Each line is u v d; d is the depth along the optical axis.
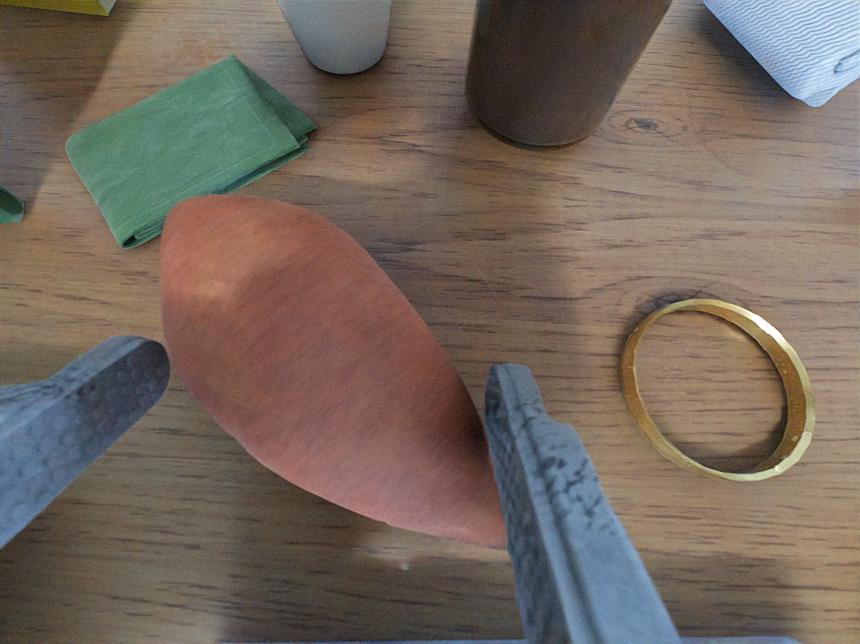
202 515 0.125
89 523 0.124
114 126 0.167
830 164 0.181
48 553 0.121
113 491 0.127
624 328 0.151
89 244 0.156
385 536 0.125
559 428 0.080
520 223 0.165
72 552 0.121
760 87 0.196
